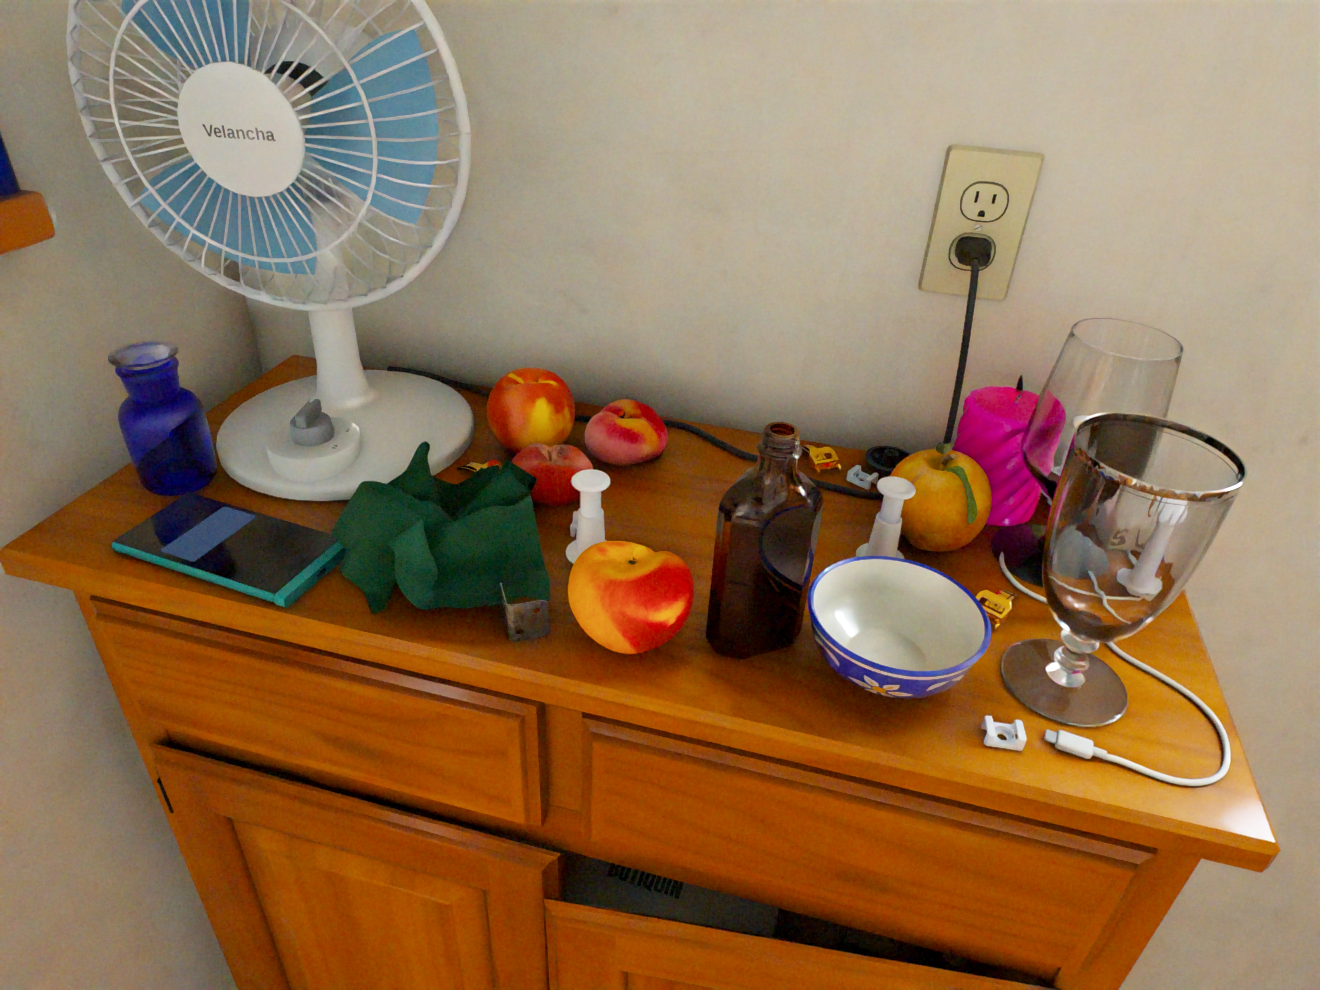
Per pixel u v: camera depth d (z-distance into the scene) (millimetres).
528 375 740
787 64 667
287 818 733
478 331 860
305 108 587
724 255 757
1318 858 934
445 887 735
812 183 707
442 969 804
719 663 559
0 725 720
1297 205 630
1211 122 617
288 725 661
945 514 629
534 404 712
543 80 719
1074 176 657
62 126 677
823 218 719
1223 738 522
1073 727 528
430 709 607
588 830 644
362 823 707
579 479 595
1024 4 609
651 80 698
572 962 672
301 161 563
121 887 890
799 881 602
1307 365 684
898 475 653
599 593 524
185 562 603
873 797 548
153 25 531
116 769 854
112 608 653
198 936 1028
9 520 694
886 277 731
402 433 728
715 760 567
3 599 701
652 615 518
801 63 664
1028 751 511
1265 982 1053
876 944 915
